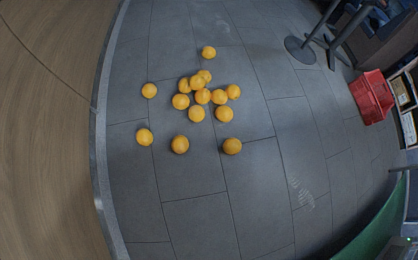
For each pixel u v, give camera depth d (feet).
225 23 3.056
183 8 3.152
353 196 2.193
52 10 0.669
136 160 2.116
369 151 2.530
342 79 3.016
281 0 3.849
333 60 3.000
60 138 1.168
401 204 1.419
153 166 2.119
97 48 2.058
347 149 2.471
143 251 1.719
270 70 2.759
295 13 3.658
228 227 1.962
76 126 1.515
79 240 0.939
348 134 2.572
